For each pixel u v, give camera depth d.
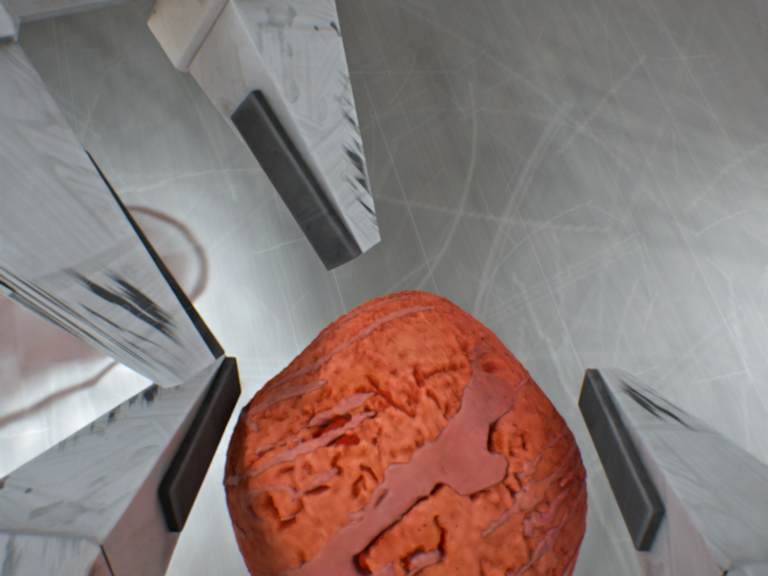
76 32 0.206
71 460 0.072
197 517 0.157
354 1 0.213
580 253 0.184
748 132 0.201
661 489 0.072
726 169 0.196
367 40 0.208
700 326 0.178
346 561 0.079
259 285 0.178
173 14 0.088
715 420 0.169
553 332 0.176
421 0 0.215
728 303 0.181
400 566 0.078
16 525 0.061
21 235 0.058
